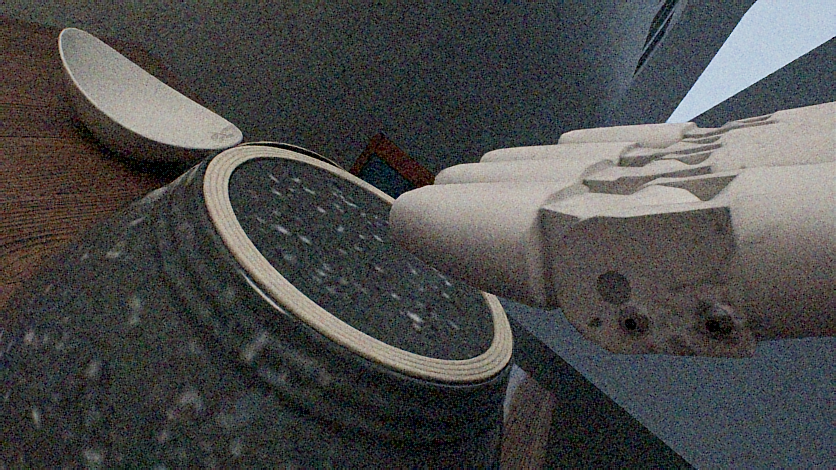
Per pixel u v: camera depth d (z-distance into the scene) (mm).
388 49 1389
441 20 1525
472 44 1867
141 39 722
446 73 1858
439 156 2524
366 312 137
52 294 126
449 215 51
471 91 2240
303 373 110
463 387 129
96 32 647
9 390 111
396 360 119
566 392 2536
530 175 67
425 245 55
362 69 1351
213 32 838
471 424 137
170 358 109
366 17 1193
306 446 109
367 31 1240
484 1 1681
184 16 762
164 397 105
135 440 102
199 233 122
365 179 1203
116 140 367
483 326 172
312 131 1361
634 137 92
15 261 241
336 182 208
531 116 3829
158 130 456
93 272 126
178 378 107
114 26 666
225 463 103
